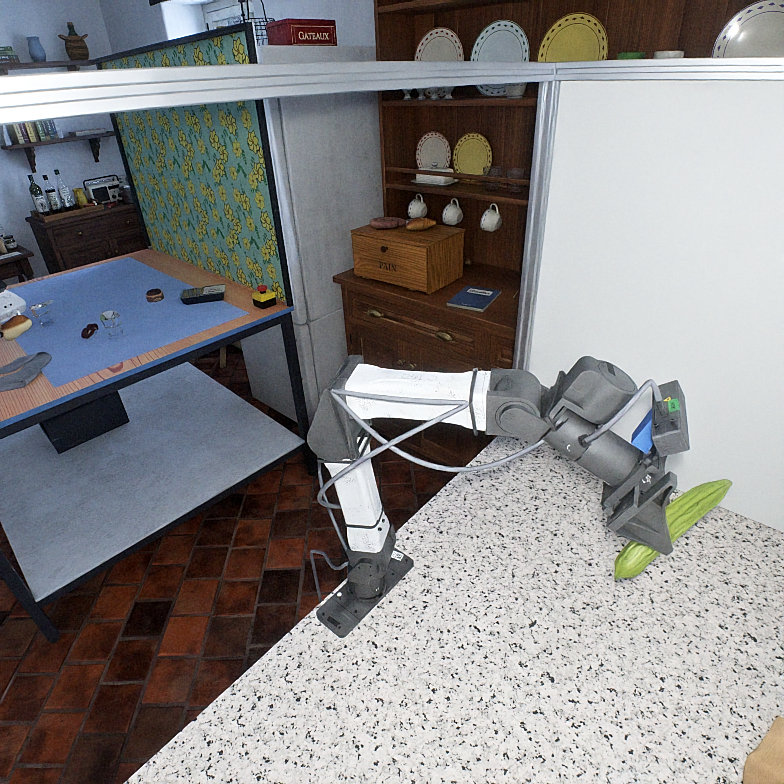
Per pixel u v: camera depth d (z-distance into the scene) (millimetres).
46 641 1742
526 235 1031
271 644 1721
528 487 1112
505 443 1248
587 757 660
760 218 778
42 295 2249
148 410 2599
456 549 976
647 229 899
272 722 718
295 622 1791
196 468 2187
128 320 1944
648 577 898
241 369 3404
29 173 3639
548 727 696
